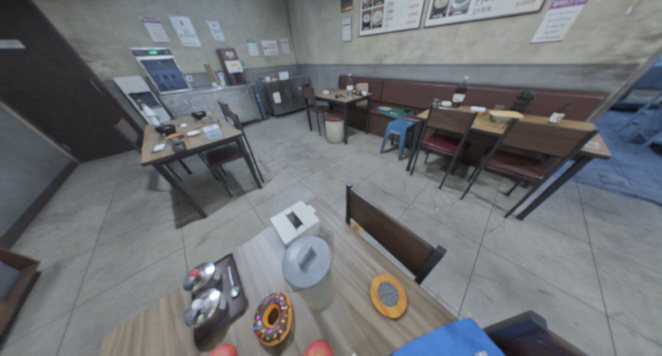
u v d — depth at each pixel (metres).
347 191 0.627
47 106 2.219
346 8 2.695
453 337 0.366
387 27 2.366
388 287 0.446
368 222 0.603
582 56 1.400
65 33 2.103
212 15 2.927
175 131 1.472
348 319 0.403
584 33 1.349
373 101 3.070
